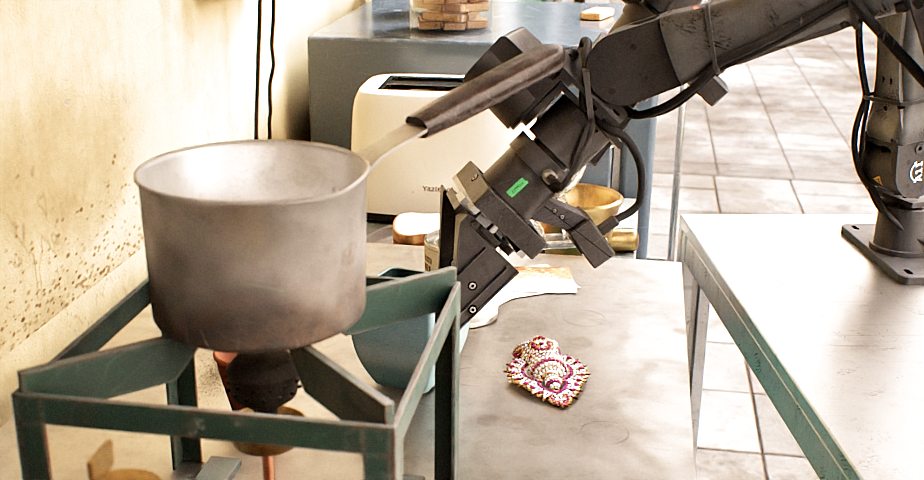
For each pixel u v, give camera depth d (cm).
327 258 65.7
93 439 93.3
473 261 95.6
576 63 96.2
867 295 123.8
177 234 64.6
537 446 92.5
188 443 89.5
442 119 77.1
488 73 81.1
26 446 65.4
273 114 180.3
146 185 70.0
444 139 159.4
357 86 182.3
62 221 115.5
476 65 95.6
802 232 143.7
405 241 147.6
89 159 120.4
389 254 135.5
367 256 134.8
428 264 114.6
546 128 95.8
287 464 89.7
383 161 161.8
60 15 112.5
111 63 124.0
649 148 177.5
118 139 126.8
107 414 63.8
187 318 66.3
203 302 65.4
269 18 175.4
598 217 138.5
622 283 126.9
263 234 63.7
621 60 92.2
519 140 96.8
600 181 180.5
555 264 132.5
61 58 113.2
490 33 184.5
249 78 168.1
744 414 272.9
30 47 107.3
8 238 105.6
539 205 97.5
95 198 122.3
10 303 106.7
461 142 159.2
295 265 64.8
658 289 125.2
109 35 123.1
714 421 269.5
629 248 153.4
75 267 118.8
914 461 90.5
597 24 194.2
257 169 76.1
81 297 120.5
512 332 114.0
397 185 162.5
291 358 73.6
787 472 248.0
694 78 90.3
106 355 66.8
